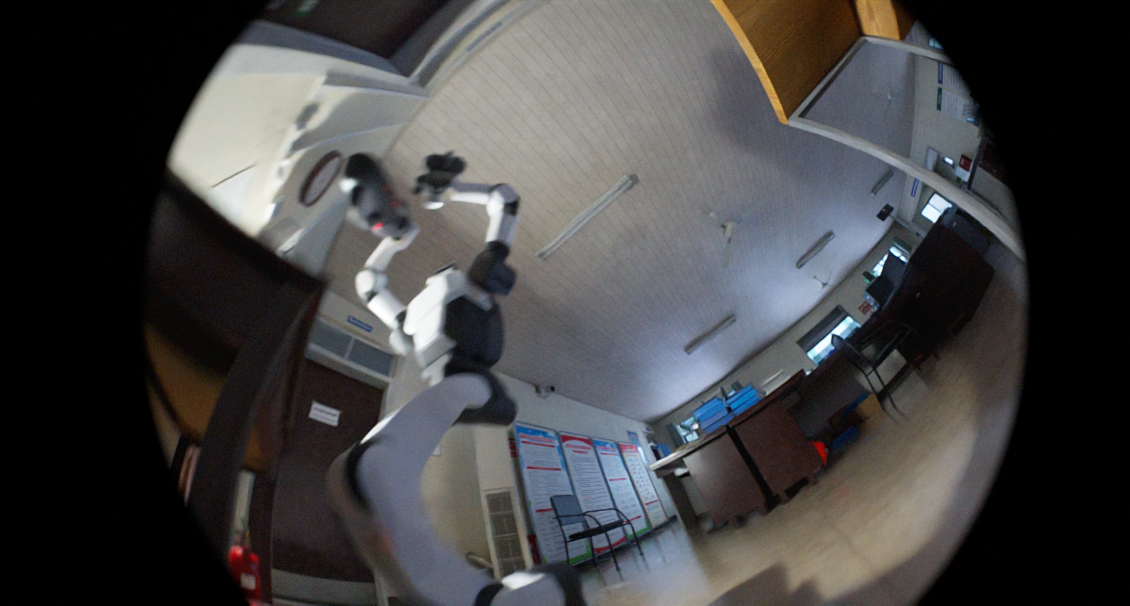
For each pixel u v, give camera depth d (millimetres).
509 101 1659
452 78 1389
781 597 323
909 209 4040
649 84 1802
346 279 2132
